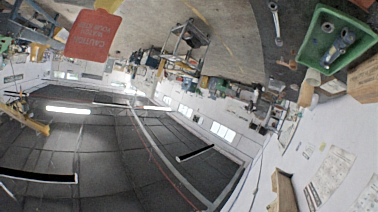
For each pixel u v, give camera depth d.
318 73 0.211
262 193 0.888
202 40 1.716
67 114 2.916
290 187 0.392
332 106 0.240
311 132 0.512
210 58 3.207
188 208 1.924
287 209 0.199
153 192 2.178
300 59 0.252
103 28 0.252
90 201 0.901
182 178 2.580
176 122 8.645
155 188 2.342
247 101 4.406
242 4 0.671
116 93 10.455
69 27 1.105
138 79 5.789
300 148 0.628
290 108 1.599
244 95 5.165
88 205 0.772
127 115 6.197
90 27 0.207
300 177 0.368
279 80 0.681
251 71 2.766
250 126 4.401
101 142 3.005
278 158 1.191
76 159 1.525
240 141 5.072
